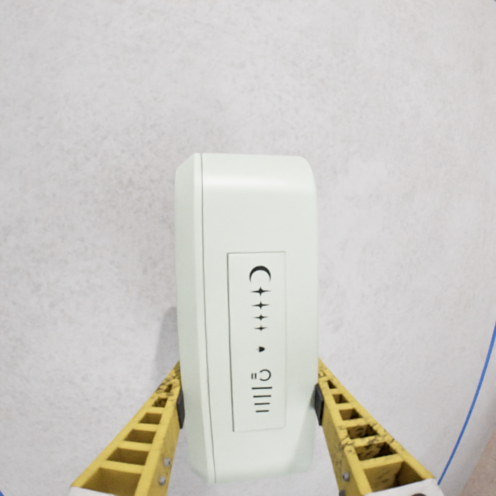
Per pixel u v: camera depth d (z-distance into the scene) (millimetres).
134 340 226
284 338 114
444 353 394
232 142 241
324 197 278
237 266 113
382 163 301
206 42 225
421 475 60
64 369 206
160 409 98
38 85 183
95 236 210
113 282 217
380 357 334
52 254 199
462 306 395
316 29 259
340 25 268
